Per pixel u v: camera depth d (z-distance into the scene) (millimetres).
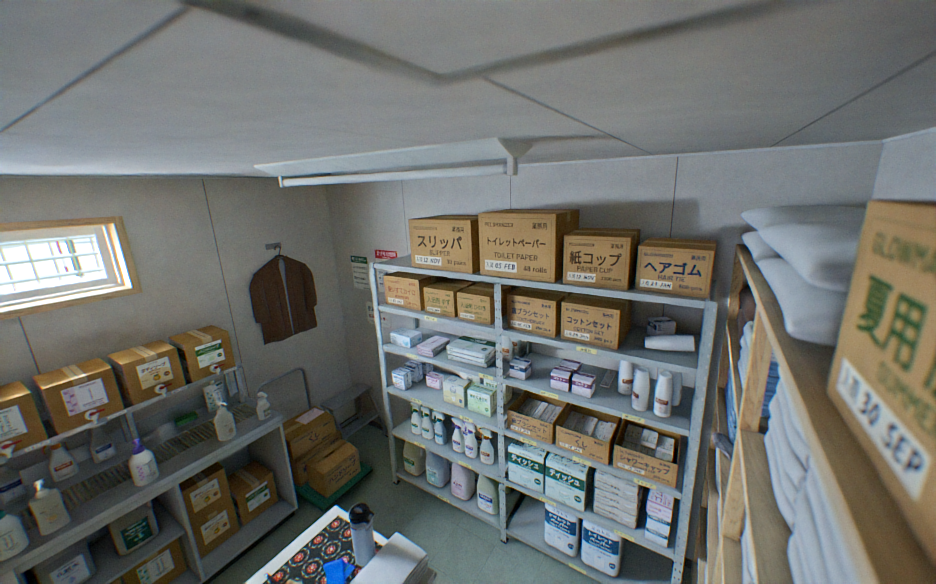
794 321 596
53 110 532
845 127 992
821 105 676
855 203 1453
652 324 1825
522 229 1808
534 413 2168
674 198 1781
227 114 594
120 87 433
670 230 1822
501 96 534
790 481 683
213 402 2441
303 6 252
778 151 1540
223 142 900
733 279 1676
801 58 407
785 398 783
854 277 447
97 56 337
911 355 324
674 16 286
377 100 534
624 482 1874
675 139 1144
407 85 463
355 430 3162
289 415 3071
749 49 374
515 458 2166
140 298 2173
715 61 408
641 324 1999
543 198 2133
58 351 1913
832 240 663
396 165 1279
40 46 311
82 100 484
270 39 313
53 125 637
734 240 1691
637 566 2074
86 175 1908
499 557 2270
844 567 408
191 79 412
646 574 2030
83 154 1044
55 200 1852
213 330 2364
